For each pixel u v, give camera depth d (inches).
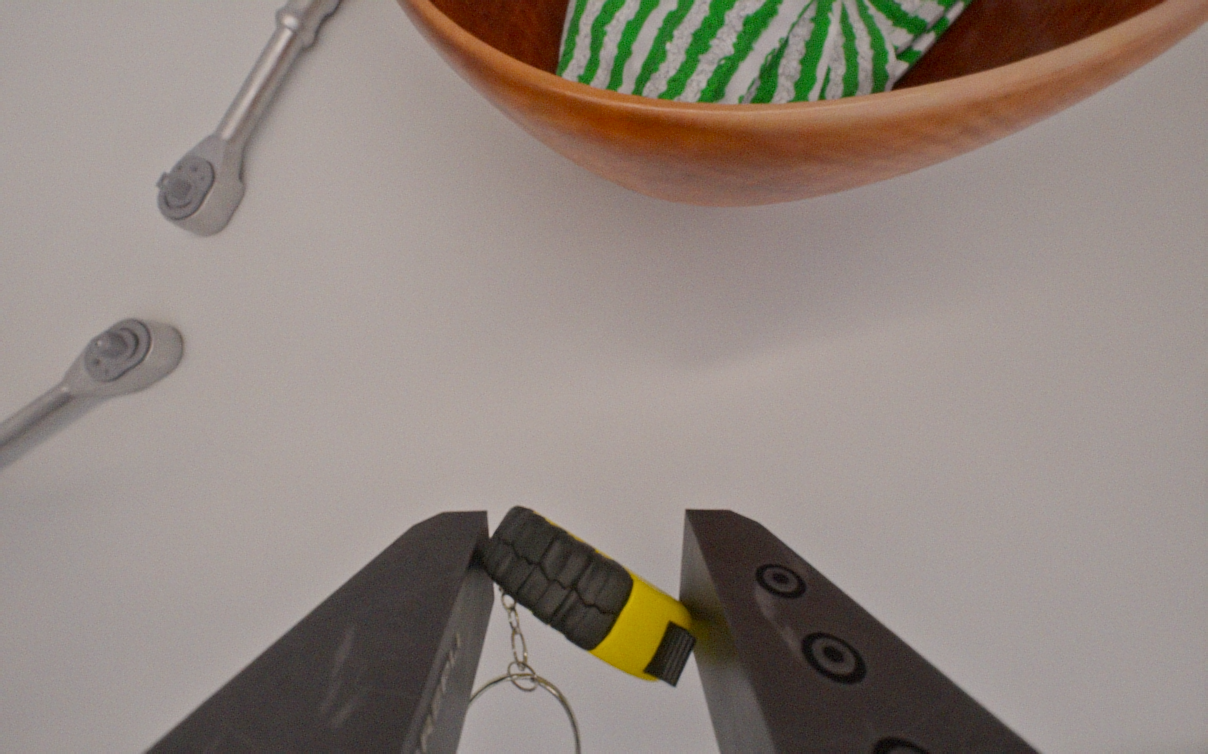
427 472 10.85
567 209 11.54
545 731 9.76
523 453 10.71
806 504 9.97
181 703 10.56
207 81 13.18
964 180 10.72
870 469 9.96
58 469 11.75
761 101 6.92
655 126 4.44
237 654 10.61
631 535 10.21
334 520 10.88
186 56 13.38
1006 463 9.73
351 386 11.35
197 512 11.22
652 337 10.84
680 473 10.31
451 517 3.78
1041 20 6.43
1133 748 8.77
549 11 9.29
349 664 2.47
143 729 10.55
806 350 10.47
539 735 9.76
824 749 2.04
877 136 4.15
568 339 11.02
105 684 10.79
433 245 11.73
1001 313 10.20
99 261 12.59
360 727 2.15
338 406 11.30
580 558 2.89
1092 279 10.13
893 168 4.76
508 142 11.98
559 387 10.87
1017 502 9.59
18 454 11.92
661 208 11.31
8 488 11.80
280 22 12.10
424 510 10.72
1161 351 9.78
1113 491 9.46
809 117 4.07
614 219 11.38
